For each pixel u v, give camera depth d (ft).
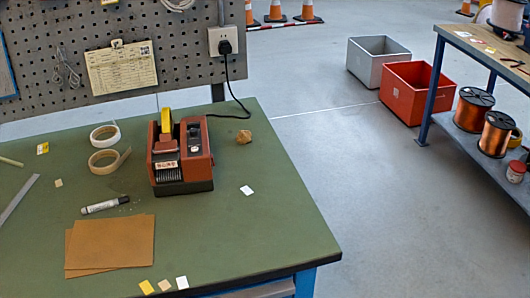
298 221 2.862
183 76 4.120
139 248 2.632
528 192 5.667
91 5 3.426
